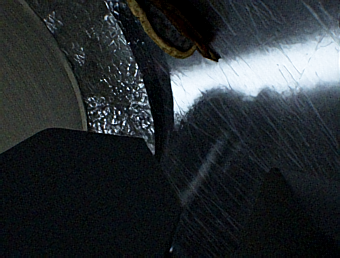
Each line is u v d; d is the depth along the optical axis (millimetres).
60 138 72
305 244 64
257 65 260
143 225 51
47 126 296
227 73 272
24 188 53
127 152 72
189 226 380
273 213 79
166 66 289
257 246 83
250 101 277
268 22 240
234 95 280
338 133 262
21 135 278
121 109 310
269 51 251
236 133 297
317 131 268
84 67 301
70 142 71
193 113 303
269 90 266
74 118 318
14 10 281
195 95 293
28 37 283
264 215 83
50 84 294
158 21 261
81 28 281
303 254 63
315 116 263
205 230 374
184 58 279
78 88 313
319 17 226
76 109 318
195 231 380
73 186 56
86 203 53
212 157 320
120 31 270
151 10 258
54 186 55
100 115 323
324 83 247
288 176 79
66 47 297
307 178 81
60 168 61
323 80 246
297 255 65
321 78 246
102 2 262
